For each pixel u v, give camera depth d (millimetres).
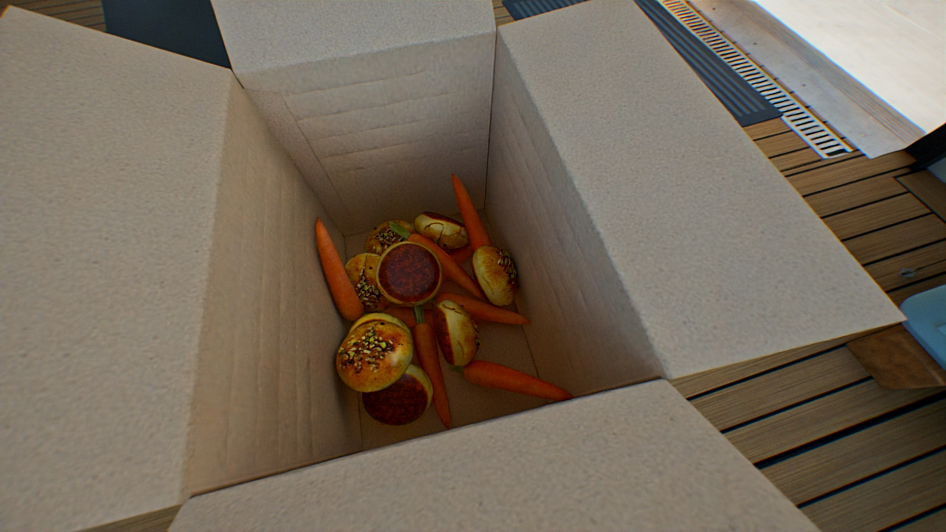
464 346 423
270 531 153
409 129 439
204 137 278
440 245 543
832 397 486
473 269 470
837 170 669
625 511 137
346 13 332
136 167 241
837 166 674
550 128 281
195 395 197
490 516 143
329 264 449
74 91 246
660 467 150
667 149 257
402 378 427
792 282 204
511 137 381
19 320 175
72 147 227
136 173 239
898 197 637
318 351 390
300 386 327
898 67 802
